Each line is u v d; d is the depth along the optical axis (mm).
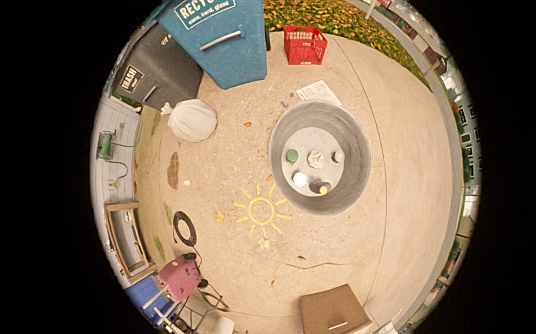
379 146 781
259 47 482
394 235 717
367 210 745
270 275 713
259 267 719
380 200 748
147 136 822
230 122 801
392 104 817
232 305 667
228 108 810
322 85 817
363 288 672
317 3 1045
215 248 729
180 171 777
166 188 766
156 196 759
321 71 834
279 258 726
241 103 812
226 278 704
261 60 599
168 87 443
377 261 700
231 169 775
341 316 352
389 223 730
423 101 850
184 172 776
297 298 687
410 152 776
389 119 801
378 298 628
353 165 655
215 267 713
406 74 888
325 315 411
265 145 785
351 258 715
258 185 766
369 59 870
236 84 788
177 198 759
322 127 767
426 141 788
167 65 307
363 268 700
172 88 481
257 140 788
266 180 763
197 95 832
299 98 810
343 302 484
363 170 558
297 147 778
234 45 414
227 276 707
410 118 809
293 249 731
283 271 716
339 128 677
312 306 537
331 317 375
